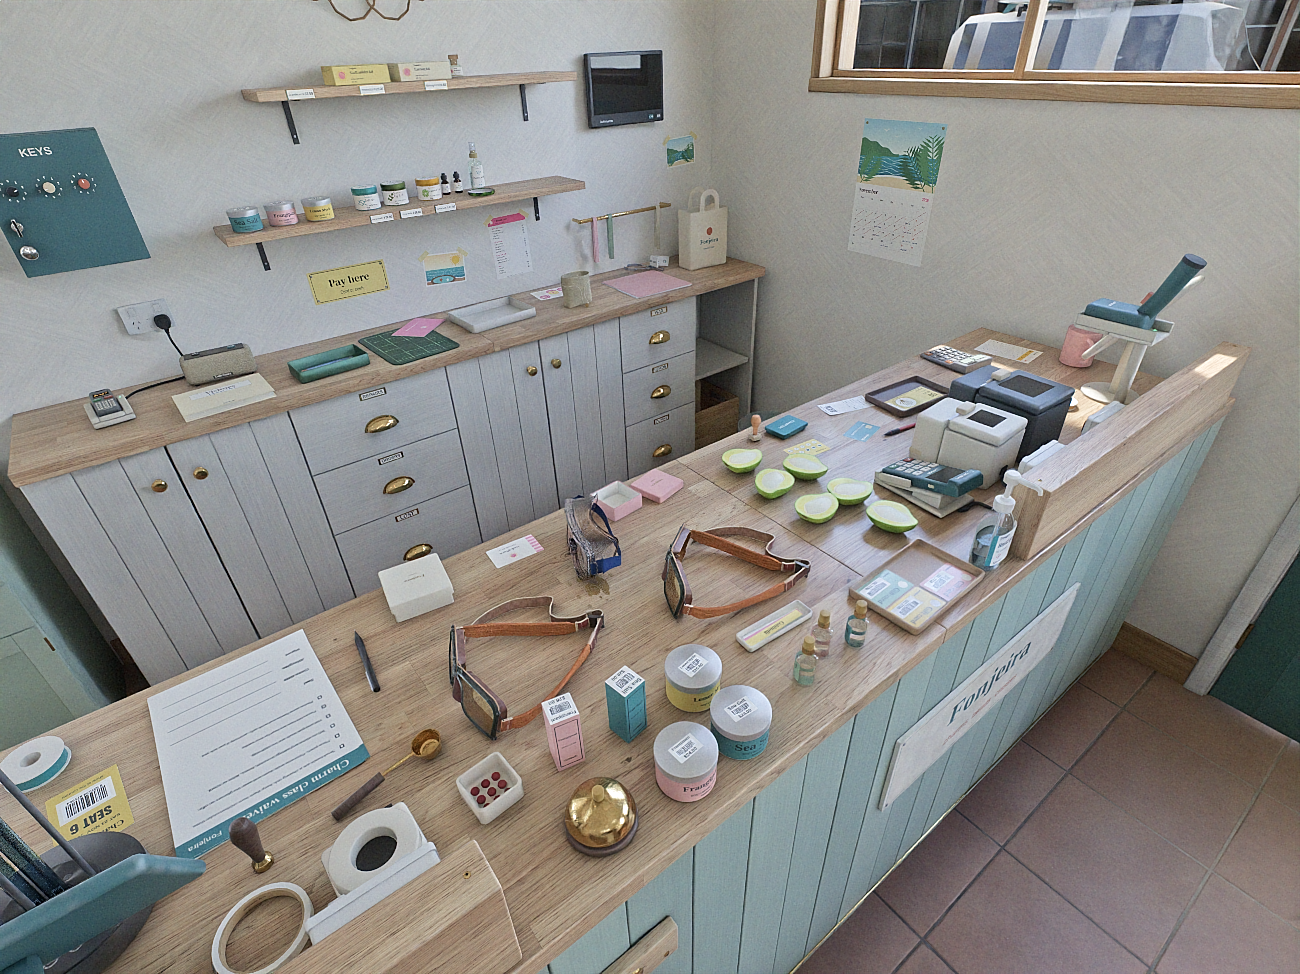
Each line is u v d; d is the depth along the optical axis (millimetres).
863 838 1253
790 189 2545
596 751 860
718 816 795
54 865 726
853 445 1478
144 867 486
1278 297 1558
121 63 1638
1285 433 1636
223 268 1942
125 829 793
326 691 951
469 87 1959
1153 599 2024
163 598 1867
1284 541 1703
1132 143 1671
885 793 1186
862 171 2280
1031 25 1795
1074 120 1750
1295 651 1783
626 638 1021
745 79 2529
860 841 1249
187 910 715
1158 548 1843
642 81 2431
